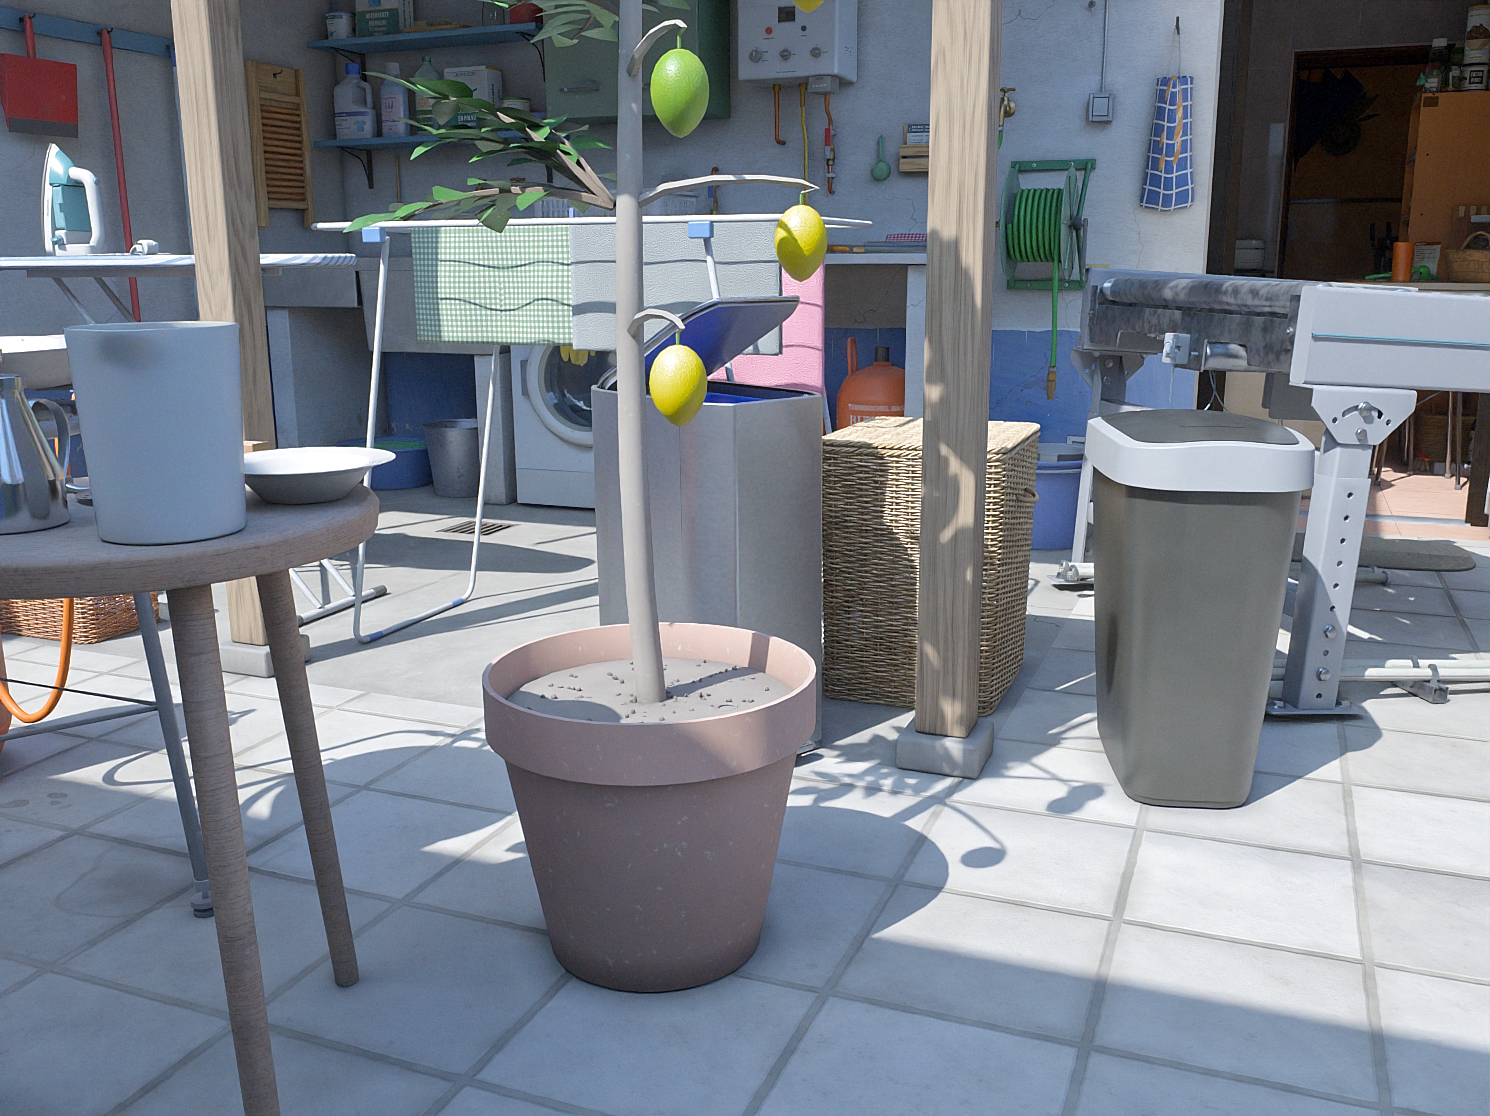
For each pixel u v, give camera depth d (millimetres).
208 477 1030
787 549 2148
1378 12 6726
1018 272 4283
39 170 3909
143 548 1013
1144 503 1902
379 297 2659
